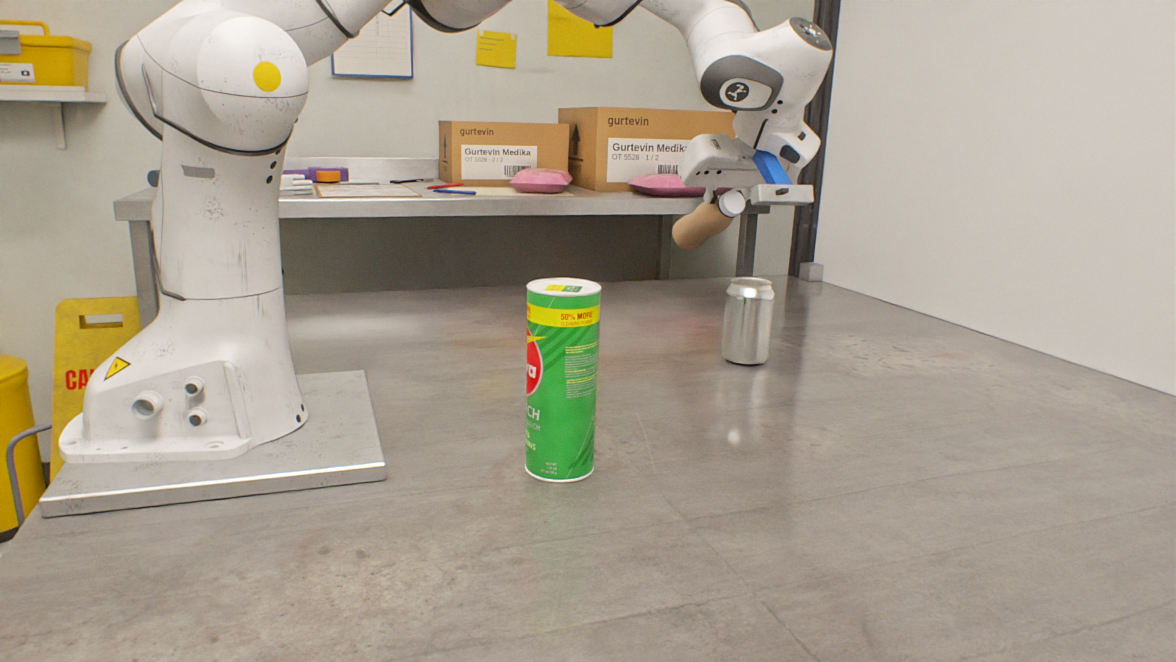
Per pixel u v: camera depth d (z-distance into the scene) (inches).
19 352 80.51
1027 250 46.18
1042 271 45.27
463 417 33.01
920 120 53.85
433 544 23.02
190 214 25.65
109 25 75.46
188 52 22.77
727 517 25.15
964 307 51.10
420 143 87.73
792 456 30.01
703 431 32.26
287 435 28.86
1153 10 38.05
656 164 78.60
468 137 77.62
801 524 24.81
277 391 28.67
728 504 26.02
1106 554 23.32
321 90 83.08
